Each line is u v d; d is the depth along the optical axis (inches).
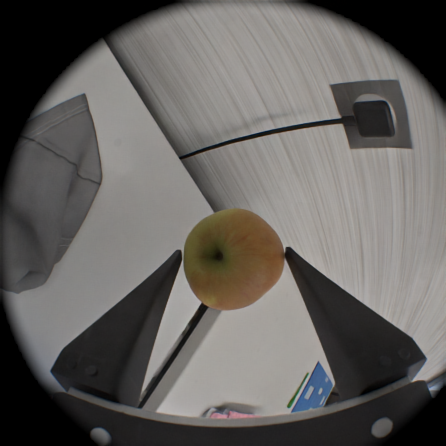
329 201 11.50
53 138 5.07
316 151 9.64
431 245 9.07
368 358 2.13
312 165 10.38
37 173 4.60
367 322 2.79
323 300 3.51
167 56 8.41
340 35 4.60
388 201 9.24
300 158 10.44
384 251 11.68
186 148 13.91
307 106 8.05
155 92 10.93
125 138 7.72
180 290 10.71
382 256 12.06
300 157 10.40
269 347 17.76
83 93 5.56
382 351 2.18
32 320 4.99
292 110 8.57
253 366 16.24
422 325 14.25
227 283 5.09
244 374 15.43
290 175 11.62
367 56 4.77
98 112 6.46
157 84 10.34
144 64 9.25
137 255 8.85
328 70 6.20
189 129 12.42
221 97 9.65
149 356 3.01
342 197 10.81
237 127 10.80
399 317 15.44
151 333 3.27
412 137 6.20
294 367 22.84
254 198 14.53
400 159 7.31
